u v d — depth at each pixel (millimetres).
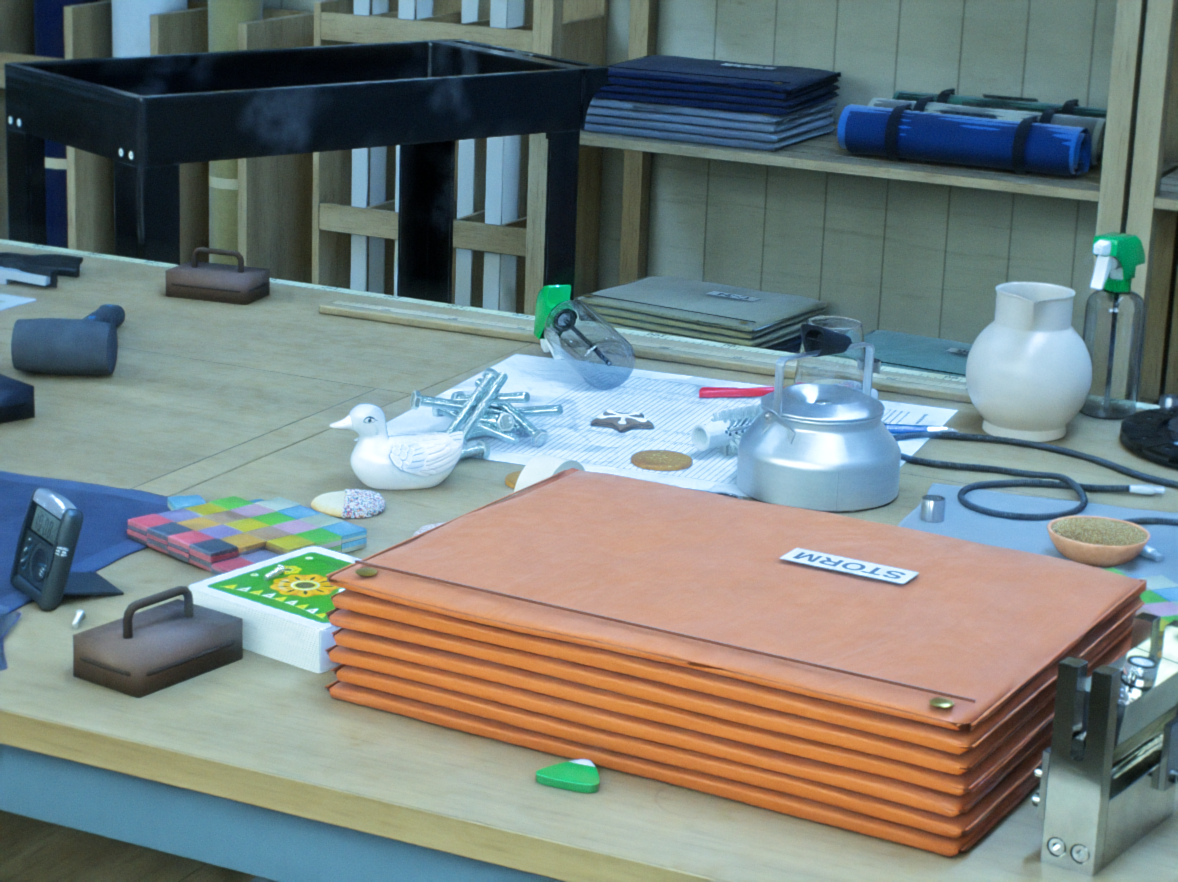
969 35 5133
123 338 3213
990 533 2543
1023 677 1866
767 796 1859
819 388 2683
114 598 2261
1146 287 4587
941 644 1905
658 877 1767
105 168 5899
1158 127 4504
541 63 4267
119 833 2027
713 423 2766
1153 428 2907
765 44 5329
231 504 2479
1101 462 2802
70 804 2043
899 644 1901
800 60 5303
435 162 4560
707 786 1883
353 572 2030
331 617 2023
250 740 1956
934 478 2731
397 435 2628
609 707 1910
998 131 4708
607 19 5466
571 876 1799
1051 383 2846
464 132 4080
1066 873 1778
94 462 2672
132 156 3729
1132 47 4492
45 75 3903
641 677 1892
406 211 4569
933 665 1863
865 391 2690
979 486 2689
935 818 1794
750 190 5418
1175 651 1840
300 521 2437
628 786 1897
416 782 1889
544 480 2308
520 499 2243
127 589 2285
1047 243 5160
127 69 4135
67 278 3545
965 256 5242
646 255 5560
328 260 5696
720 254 5482
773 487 2602
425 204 4592
